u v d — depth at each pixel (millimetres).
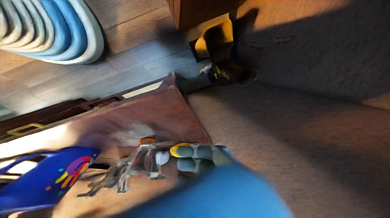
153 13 518
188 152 133
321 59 315
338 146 212
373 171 167
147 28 560
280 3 339
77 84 737
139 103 127
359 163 180
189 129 202
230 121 392
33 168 141
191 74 826
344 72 285
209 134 364
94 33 476
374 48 226
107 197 271
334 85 317
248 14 467
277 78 494
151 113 145
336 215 142
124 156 242
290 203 164
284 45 392
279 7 347
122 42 590
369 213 136
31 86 696
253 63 593
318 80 348
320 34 291
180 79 846
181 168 130
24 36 332
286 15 341
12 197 111
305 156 215
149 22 542
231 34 418
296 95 408
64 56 476
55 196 131
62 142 165
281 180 193
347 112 274
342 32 255
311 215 148
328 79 323
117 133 171
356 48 247
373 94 258
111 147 207
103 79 742
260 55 519
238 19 534
